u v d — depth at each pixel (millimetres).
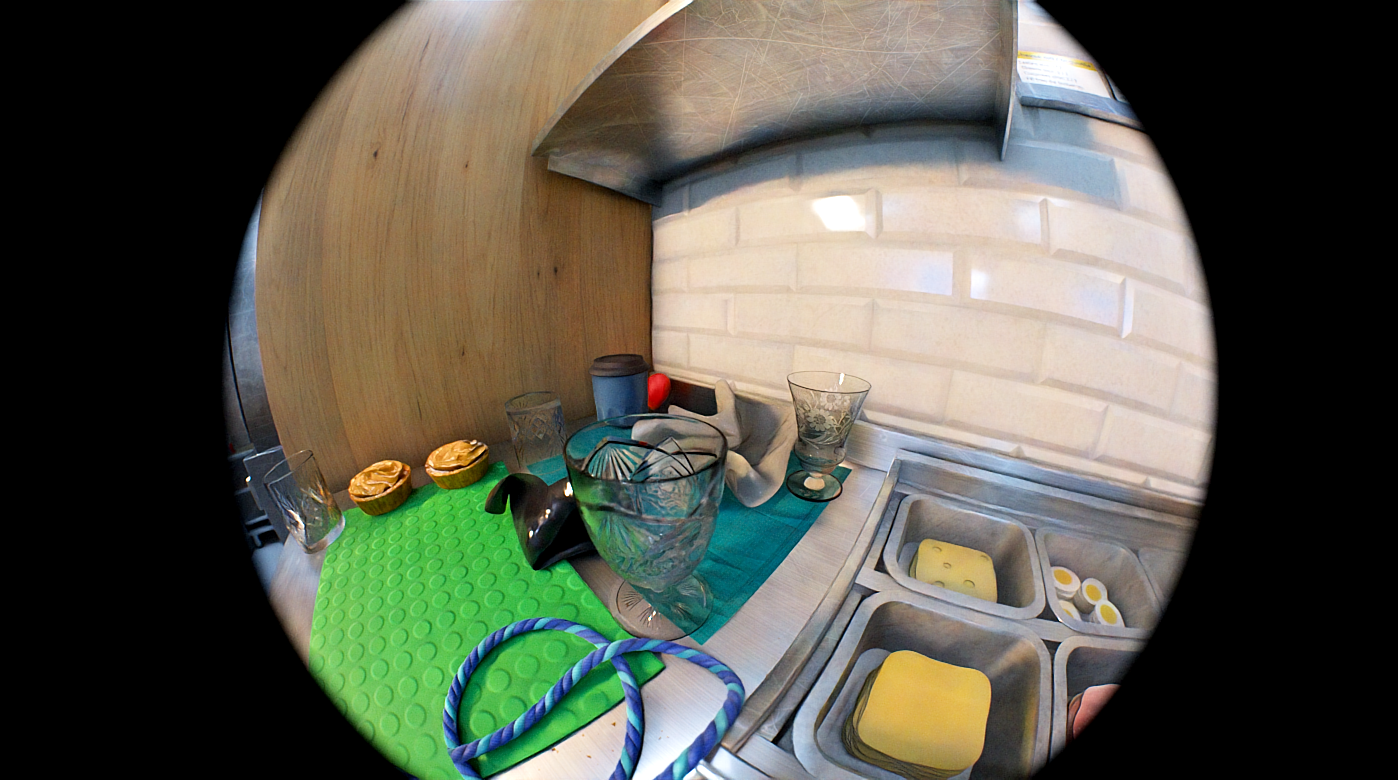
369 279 215
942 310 292
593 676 120
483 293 361
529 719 78
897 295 325
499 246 361
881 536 268
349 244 175
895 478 294
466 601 145
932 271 288
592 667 119
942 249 273
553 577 192
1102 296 148
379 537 164
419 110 176
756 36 152
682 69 202
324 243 142
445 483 268
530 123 322
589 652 136
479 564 184
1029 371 231
